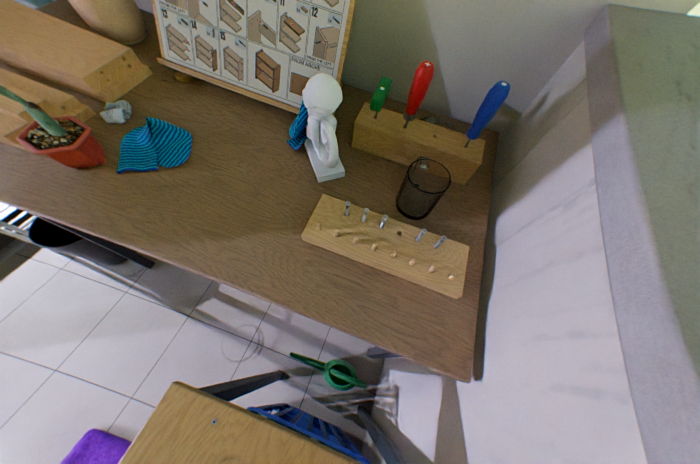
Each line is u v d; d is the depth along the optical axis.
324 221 0.470
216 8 0.546
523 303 0.370
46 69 0.557
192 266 0.431
